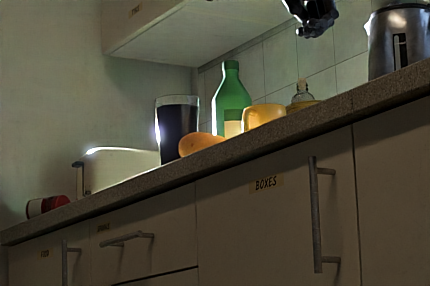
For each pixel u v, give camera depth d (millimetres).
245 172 1785
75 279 2337
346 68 2520
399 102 1463
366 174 1513
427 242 1391
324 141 1605
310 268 1606
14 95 2870
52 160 2887
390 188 1465
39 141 2879
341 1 2558
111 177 2648
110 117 3006
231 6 2638
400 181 1449
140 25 2781
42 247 2515
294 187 1661
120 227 2167
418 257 1404
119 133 3010
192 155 1896
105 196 2188
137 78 3077
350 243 1530
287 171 1681
